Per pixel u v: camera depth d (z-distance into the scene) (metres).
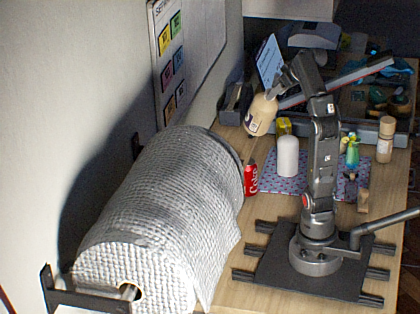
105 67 1.503
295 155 2.422
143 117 1.755
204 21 2.122
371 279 2.043
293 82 1.982
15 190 1.201
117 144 1.614
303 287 1.989
